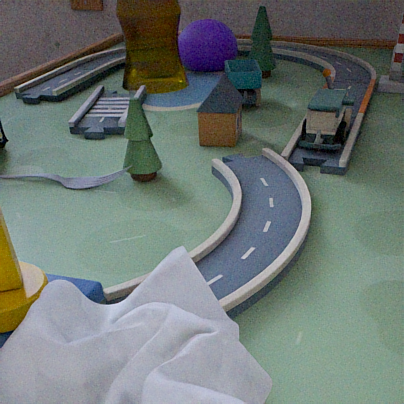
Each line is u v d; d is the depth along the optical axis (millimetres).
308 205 420
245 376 249
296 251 374
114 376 252
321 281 364
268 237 394
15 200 467
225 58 787
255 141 574
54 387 249
